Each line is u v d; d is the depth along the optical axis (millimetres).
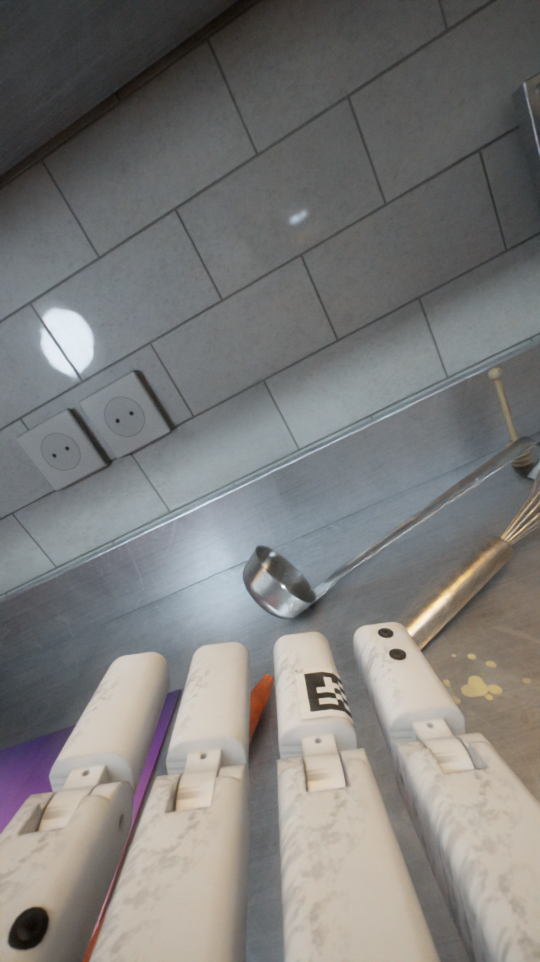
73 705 410
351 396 464
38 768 345
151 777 281
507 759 190
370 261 414
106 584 529
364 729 237
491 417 440
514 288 421
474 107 368
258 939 176
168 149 384
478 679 229
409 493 463
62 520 530
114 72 339
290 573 393
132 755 67
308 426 478
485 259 412
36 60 295
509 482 387
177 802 57
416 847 177
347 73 361
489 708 214
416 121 373
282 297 428
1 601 543
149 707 78
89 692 417
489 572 273
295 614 340
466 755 59
